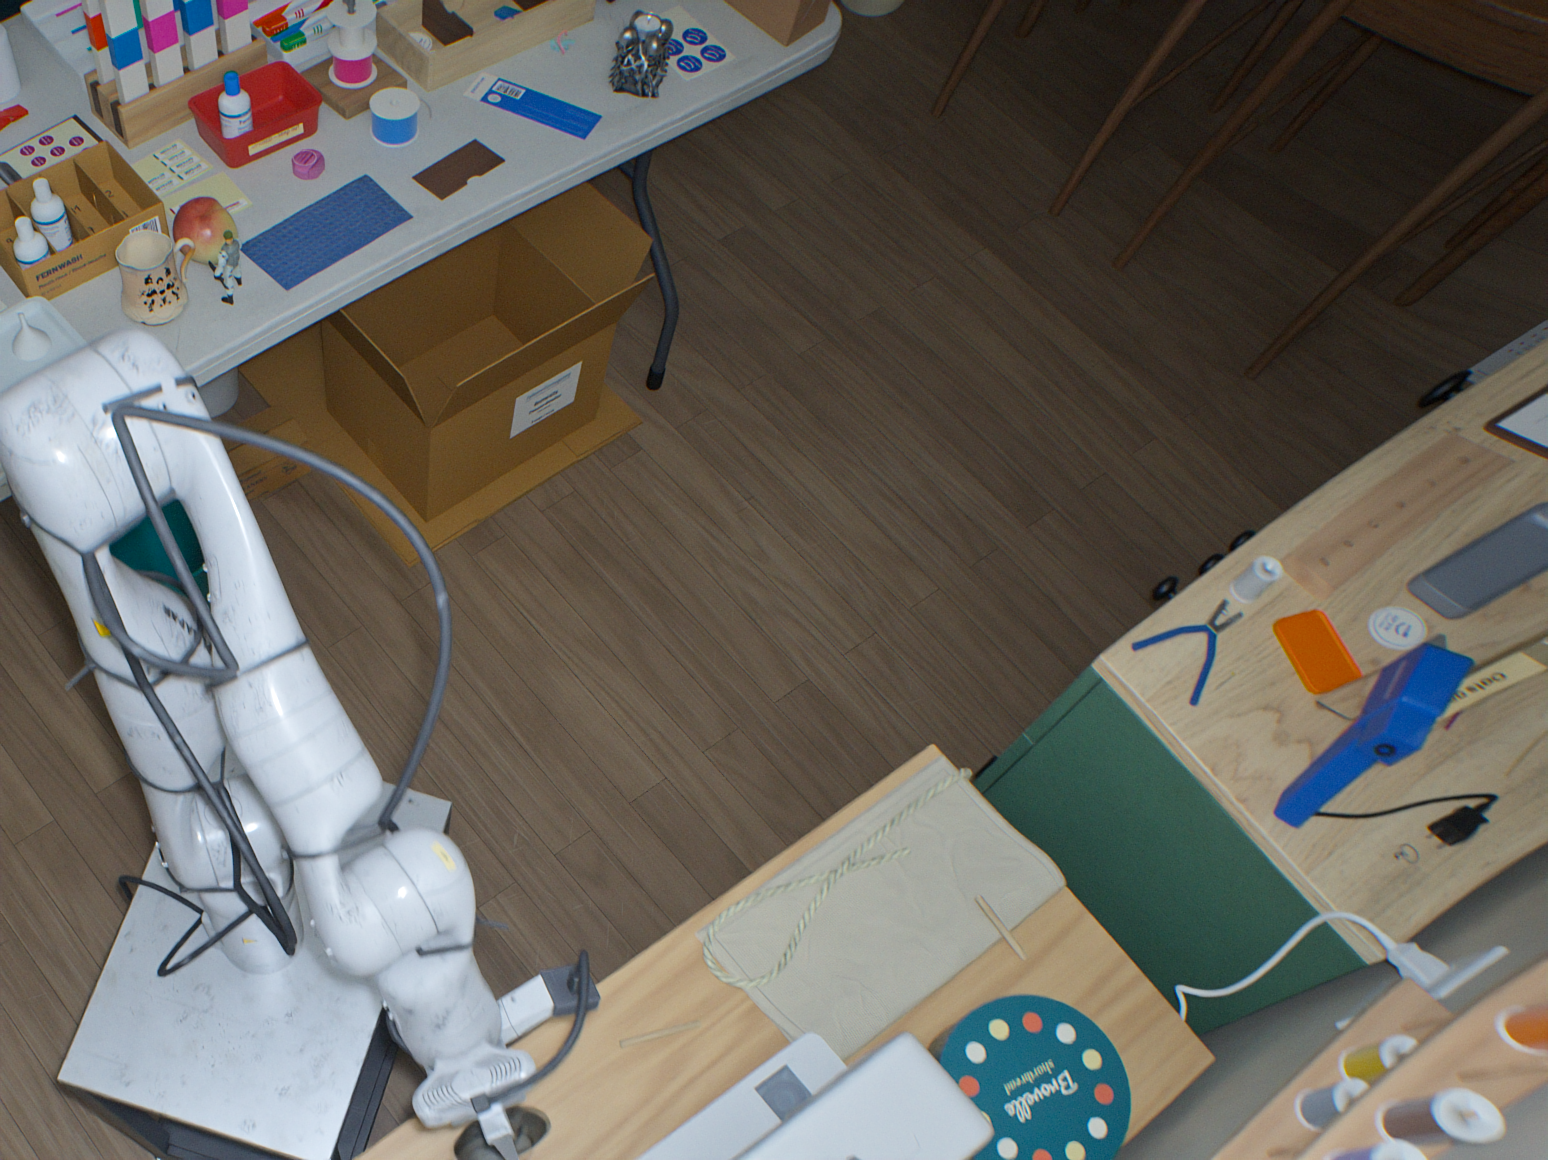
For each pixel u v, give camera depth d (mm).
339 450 2353
